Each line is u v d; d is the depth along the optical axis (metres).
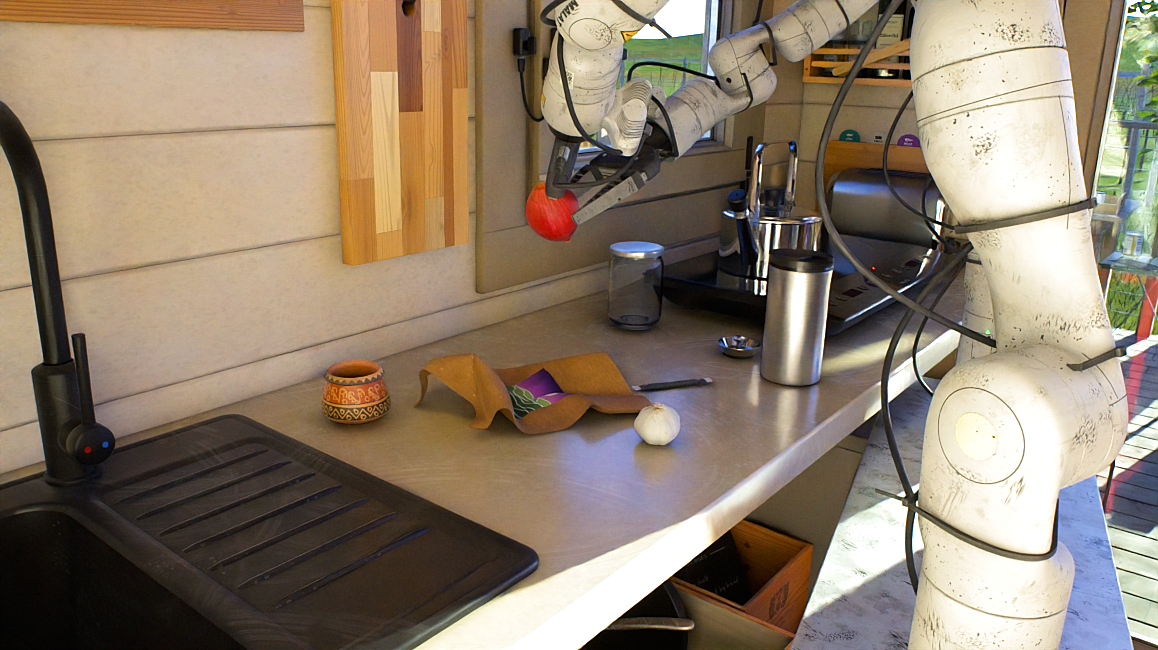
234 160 1.015
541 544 0.772
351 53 1.081
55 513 0.803
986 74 0.516
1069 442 0.500
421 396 1.074
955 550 0.555
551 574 0.727
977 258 1.205
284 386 1.130
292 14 1.014
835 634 0.800
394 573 0.719
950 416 0.545
